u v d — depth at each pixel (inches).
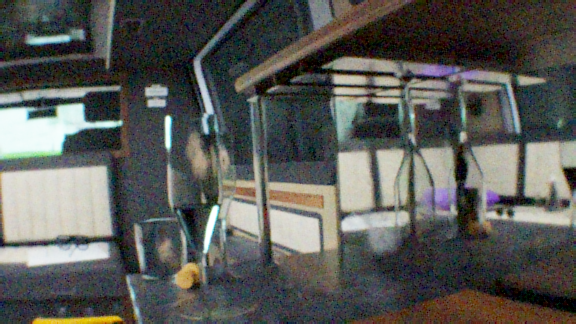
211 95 77.02
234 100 66.78
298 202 42.51
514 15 13.36
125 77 75.77
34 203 65.26
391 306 19.51
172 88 79.69
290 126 51.06
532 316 14.41
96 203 69.86
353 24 15.70
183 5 46.04
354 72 21.88
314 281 24.77
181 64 75.03
